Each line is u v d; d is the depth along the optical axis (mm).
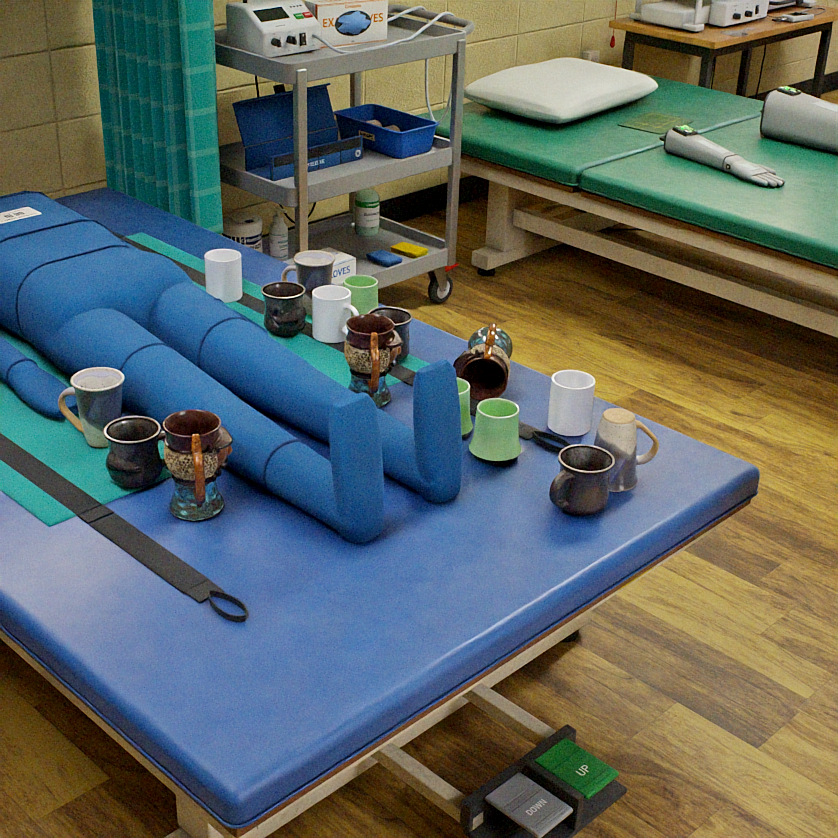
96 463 2285
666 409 3637
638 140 4231
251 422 2232
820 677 2616
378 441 2054
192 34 3330
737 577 2919
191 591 1955
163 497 2197
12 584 1963
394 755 2199
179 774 1669
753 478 2345
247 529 2118
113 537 2081
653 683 2583
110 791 2276
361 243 4245
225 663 1815
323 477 2113
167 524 2123
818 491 3266
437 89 4844
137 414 2412
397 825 2227
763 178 3847
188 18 3306
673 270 4026
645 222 3846
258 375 2416
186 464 2080
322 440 2358
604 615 2777
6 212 2830
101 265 2607
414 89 4758
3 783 2284
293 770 1655
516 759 2379
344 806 2262
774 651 2686
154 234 3316
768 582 2905
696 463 2358
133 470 2185
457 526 2146
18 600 1929
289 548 2073
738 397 3718
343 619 1913
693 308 4288
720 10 5067
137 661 1813
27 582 1969
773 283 4509
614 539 2127
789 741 2445
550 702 2522
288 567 2026
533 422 2478
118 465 2184
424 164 3906
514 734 2438
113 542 2070
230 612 1919
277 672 1801
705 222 3661
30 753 2353
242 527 2123
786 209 3656
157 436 2192
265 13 3598
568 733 2225
